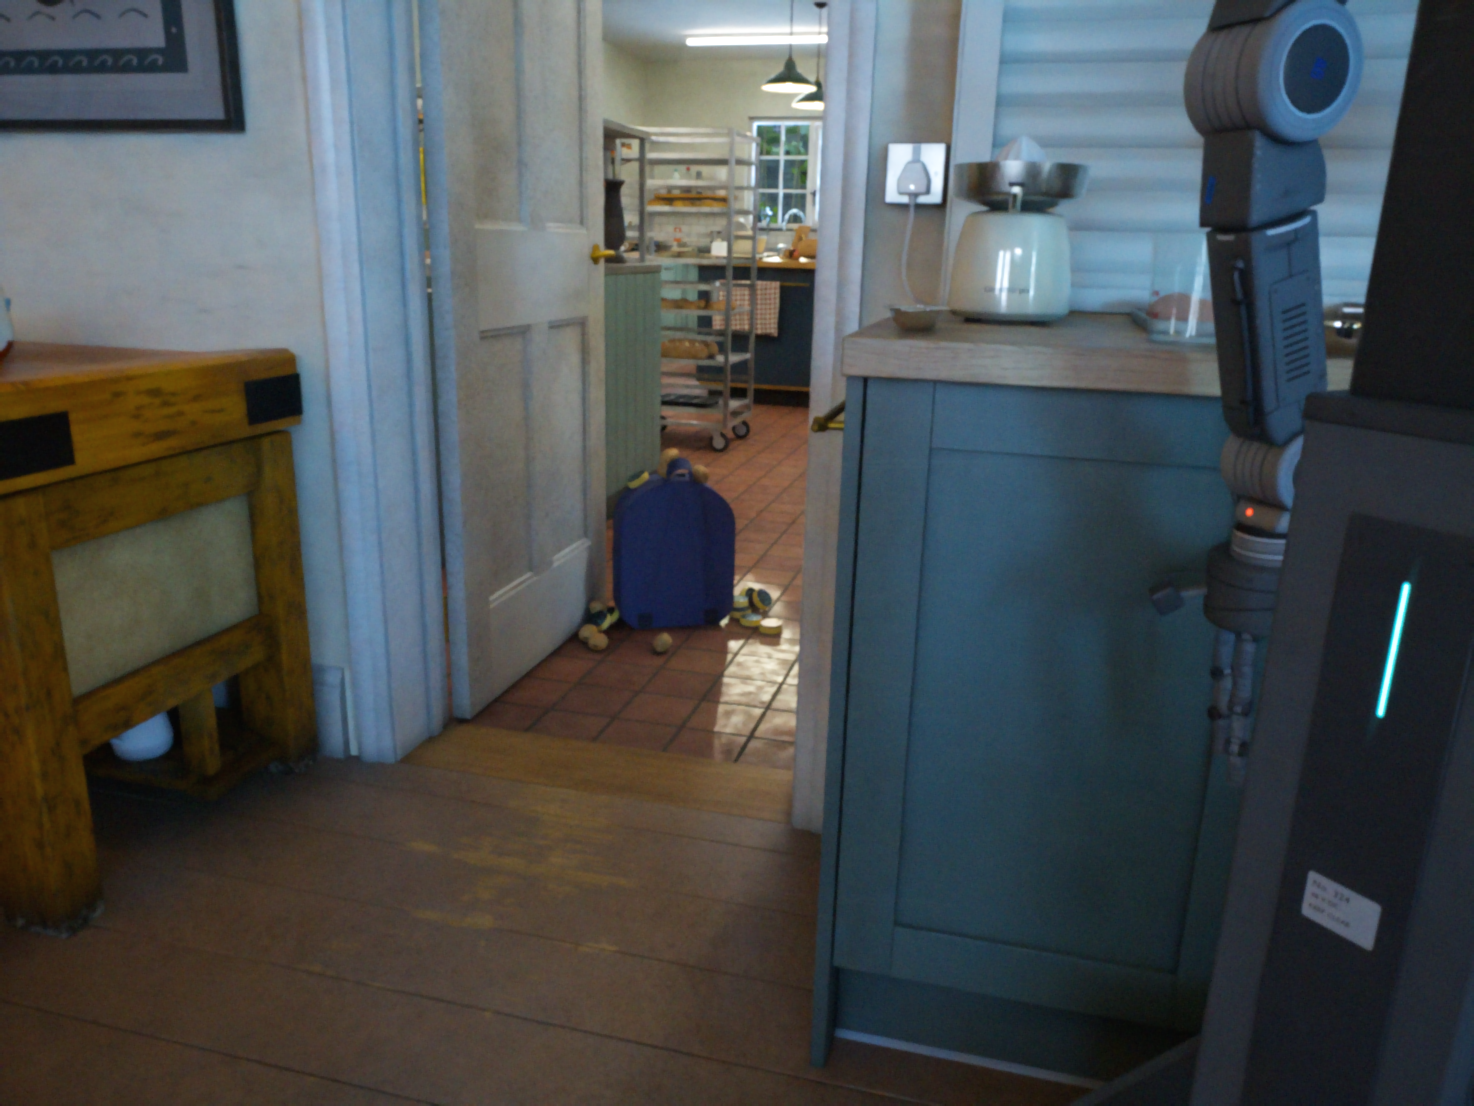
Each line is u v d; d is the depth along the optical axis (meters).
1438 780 0.624
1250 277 0.846
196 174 1.922
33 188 2.017
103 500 1.594
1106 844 1.209
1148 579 1.122
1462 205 0.592
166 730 1.960
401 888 1.731
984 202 1.314
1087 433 1.093
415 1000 1.479
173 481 1.723
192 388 1.705
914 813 1.260
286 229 1.905
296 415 1.951
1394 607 0.633
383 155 1.906
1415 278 0.617
